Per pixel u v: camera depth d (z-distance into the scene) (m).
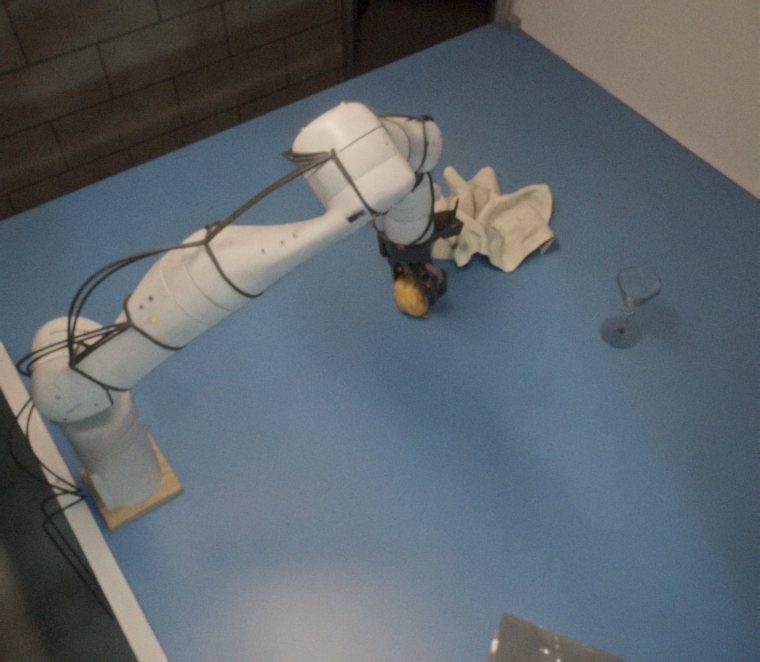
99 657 1.808
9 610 1.869
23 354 1.359
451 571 1.139
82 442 1.033
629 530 1.178
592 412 1.298
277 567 1.141
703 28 1.520
